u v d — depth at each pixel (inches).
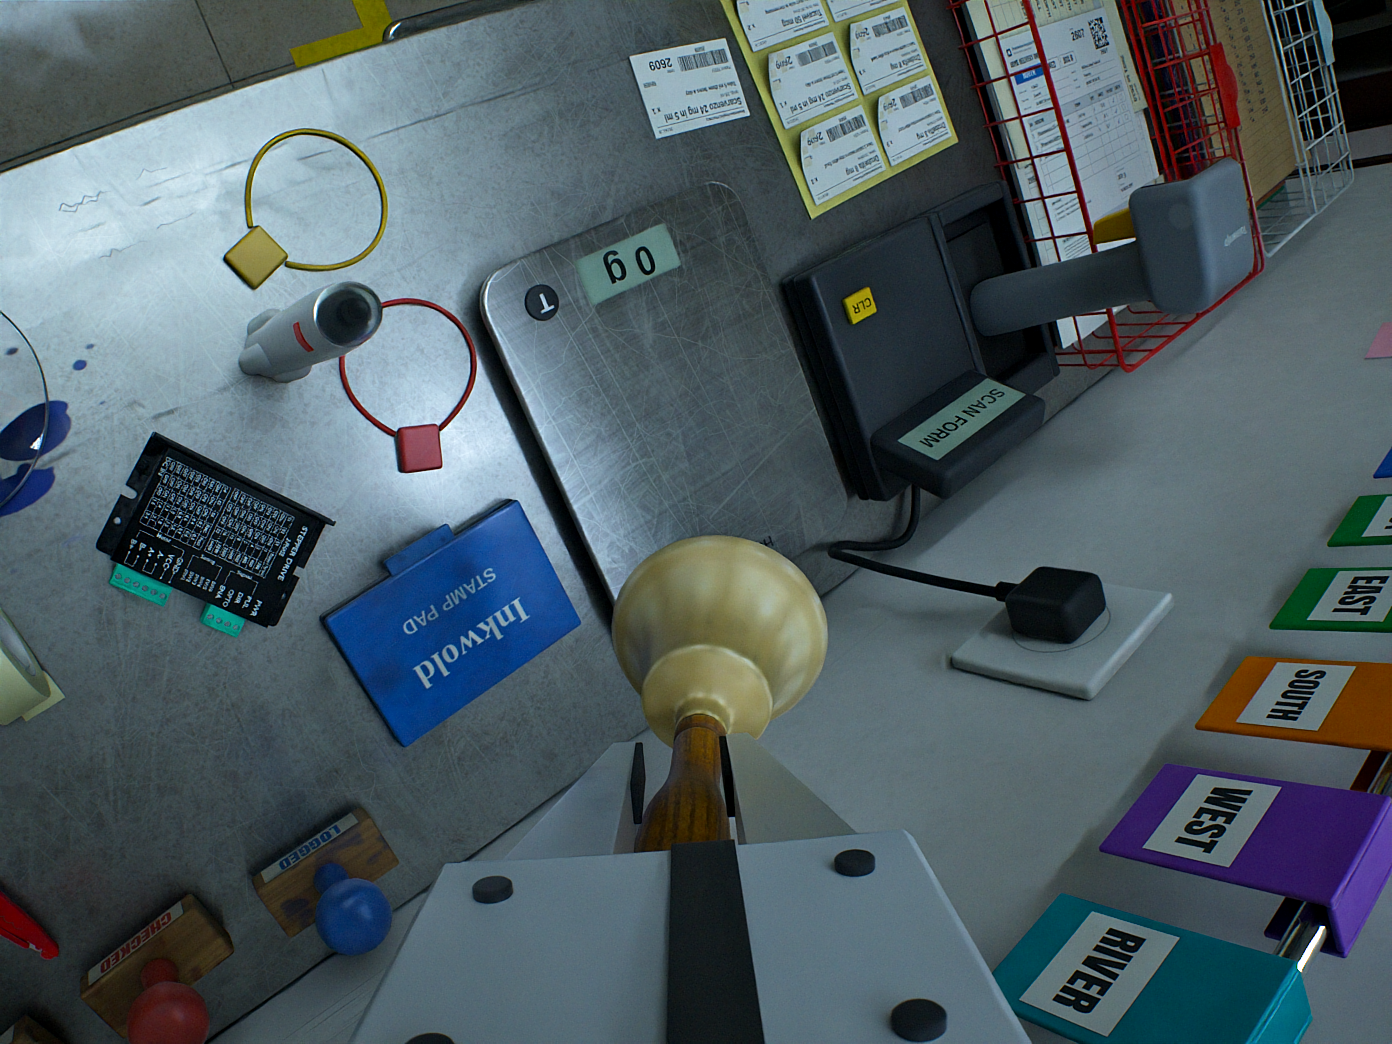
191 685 15.63
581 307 18.66
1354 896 8.98
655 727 12.53
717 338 20.54
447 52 17.41
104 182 14.28
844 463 23.80
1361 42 99.15
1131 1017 8.72
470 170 17.89
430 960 4.61
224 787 16.01
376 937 14.77
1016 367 26.19
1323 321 27.78
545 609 18.80
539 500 19.21
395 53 16.85
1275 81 34.33
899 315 22.94
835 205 23.05
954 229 24.95
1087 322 28.72
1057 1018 9.18
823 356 22.28
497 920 5.01
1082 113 28.06
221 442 15.71
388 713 17.12
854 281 22.04
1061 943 10.13
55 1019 14.44
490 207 18.18
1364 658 14.30
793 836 6.99
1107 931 9.94
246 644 16.14
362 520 17.21
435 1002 4.22
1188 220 18.64
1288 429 22.42
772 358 21.41
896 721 18.17
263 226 15.82
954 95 25.41
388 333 17.25
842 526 23.90
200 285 15.31
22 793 14.11
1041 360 26.28
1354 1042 9.07
